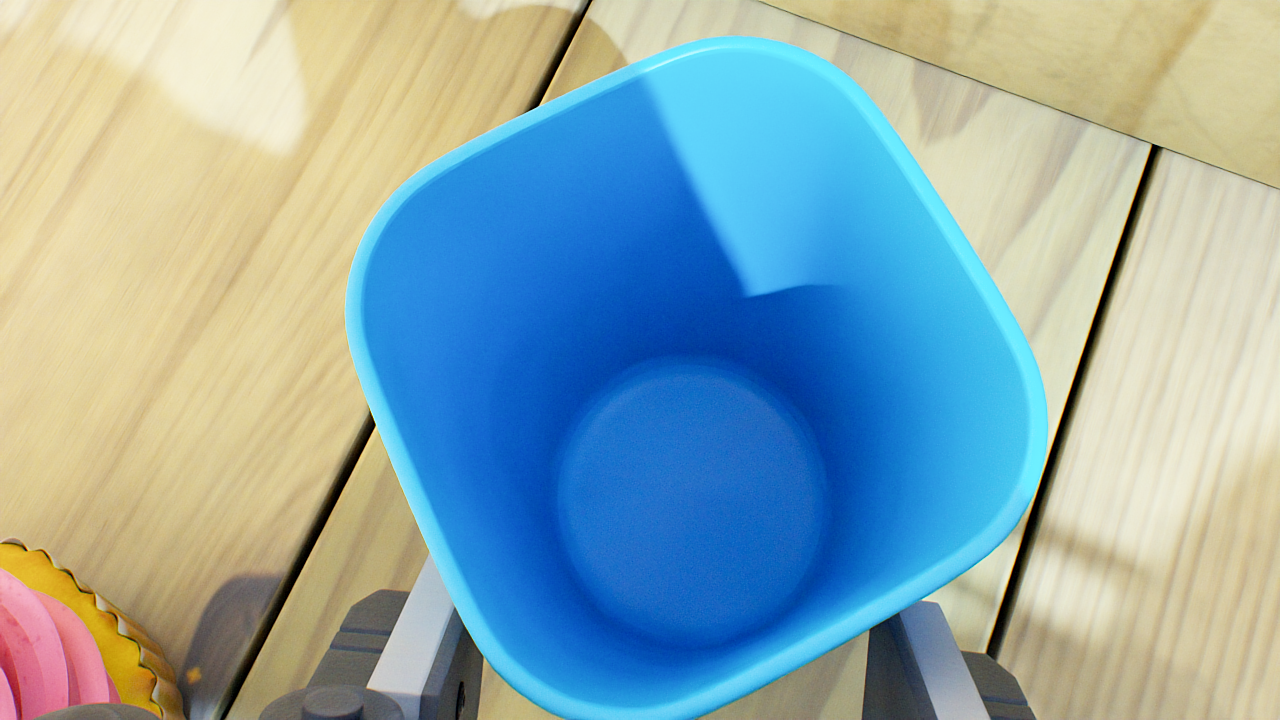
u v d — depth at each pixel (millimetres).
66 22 285
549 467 239
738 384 246
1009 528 142
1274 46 222
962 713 138
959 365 165
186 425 253
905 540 179
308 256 264
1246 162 256
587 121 166
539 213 180
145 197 270
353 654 147
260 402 254
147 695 207
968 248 153
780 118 174
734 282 218
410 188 159
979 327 155
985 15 248
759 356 238
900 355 183
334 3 284
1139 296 255
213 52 281
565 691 140
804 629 156
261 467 250
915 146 267
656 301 224
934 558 149
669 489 240
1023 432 147
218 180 271
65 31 284
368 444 251
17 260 266
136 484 250
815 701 232
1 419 255
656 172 185
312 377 255
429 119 274
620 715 137
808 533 237
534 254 189
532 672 140
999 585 237
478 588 147
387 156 271
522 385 215
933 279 162
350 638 150
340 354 257
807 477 240
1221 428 246
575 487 241
